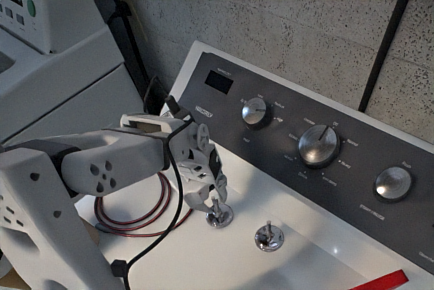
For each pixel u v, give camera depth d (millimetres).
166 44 730
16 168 106
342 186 360
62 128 668
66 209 131
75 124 686
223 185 336
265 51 532
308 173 378
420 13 336
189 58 461
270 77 402
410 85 403
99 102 700
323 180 370
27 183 111
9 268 327
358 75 444
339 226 364
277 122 396
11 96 559
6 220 125
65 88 624
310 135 354
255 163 411
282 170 394
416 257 326
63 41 577
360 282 364
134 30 771
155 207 437
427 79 383
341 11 393
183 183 310
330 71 472
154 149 182
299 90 384
